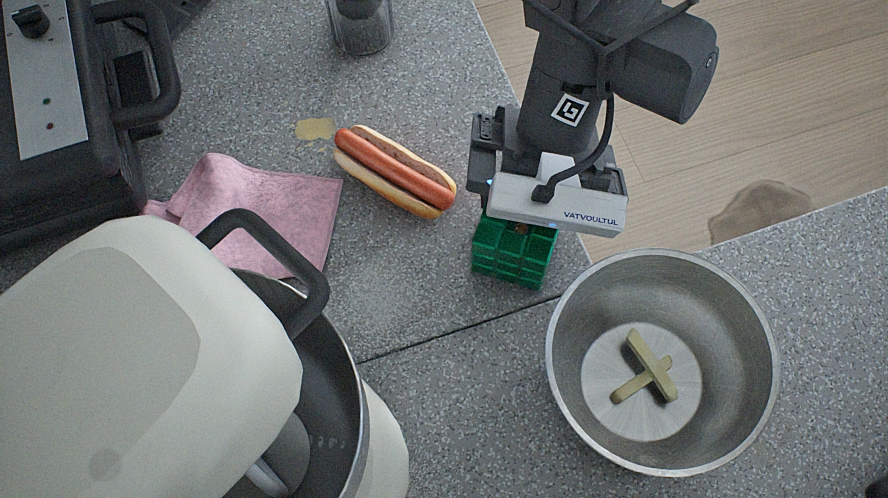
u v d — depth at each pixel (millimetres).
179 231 379
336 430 599
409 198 715
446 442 665
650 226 1736
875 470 651
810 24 1948
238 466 396
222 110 793
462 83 802
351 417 588
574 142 589
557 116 575
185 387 332
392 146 741
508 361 691
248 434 378
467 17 834
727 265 724
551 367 607
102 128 661
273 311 578
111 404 329
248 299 365
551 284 718
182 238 374
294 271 412
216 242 422
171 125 787
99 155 649
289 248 416
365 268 726
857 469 651
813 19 1954
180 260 361
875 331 698
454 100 795
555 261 727
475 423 671
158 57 708
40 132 653
